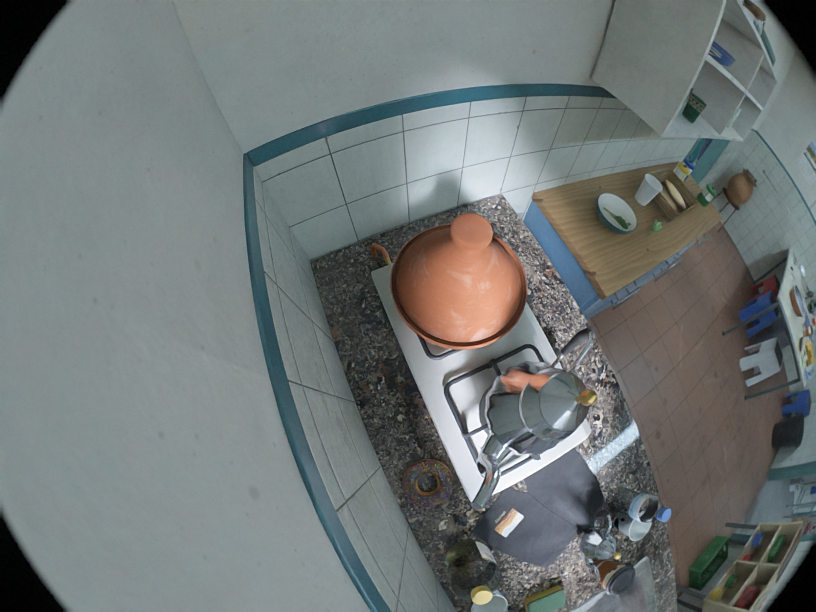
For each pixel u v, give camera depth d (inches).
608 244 31.55
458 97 18.54
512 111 21.30
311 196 22.14
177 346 5.46
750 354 54.98
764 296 49.25
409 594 10.38
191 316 6.50
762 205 50.48
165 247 5.91
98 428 2.27
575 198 34.42
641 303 64.27
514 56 16.07
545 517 19.34
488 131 22.84
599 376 24.04
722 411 49.80
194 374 5.78
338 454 13.43
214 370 6.79
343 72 13.96
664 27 8.08
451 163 25.18
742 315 59.29
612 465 20.63
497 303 18.61
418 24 12.25
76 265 2.55
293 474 8.49
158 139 5.78
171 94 6.41
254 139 15.41
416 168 24.20
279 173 18.66
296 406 11.21
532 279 28.04
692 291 65.22
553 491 20.19
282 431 9.38
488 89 18.48
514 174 29.97
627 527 15.68
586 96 21.14
